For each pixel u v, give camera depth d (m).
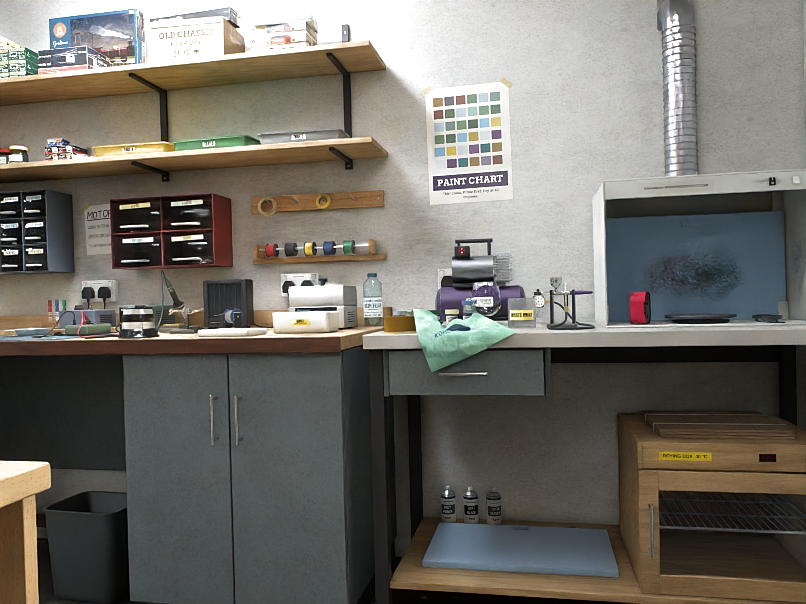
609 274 2.184
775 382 2.213
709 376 2.253
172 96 2.625
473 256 2.215
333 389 1.836
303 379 1.853
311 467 1.852
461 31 2.398
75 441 2.701
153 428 1.946
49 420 2.723
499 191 2.379
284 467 1.868
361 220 2.482
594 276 2.275
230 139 2.345
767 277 2.091
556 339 1.745
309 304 2.245
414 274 2.446
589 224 2.322
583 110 2.319
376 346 1.840
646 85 2.277
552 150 2.342
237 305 2.432
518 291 2.169
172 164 2.491
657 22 2.287
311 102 2.513
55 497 2.758
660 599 1.742
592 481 2.334
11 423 2.759
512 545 2.078
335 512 1.841
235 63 2.348
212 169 2.596
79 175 2.654
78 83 2.516
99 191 2.695
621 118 2.295
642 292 1.959
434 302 2.433
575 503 2.346
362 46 2.220
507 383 1.783
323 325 2.008
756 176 1.846
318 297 2.237
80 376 2.691
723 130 2.232
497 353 1.787
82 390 2.691
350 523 1.883
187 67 2.375
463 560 1.970
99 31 2.566
